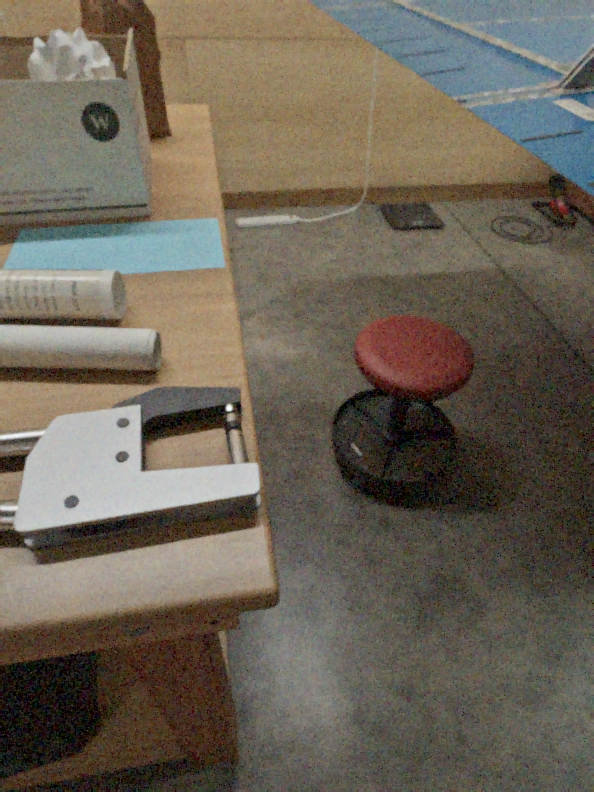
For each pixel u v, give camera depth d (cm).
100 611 30.3
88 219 68.0
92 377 45.2
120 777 96.5
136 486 34.0
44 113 58.4
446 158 282.4
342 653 114.4
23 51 72.1
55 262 59.4
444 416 156.3
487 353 195.9
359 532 137.2
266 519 35.4
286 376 182.3
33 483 33.9
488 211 292.5
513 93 62.4
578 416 172.3
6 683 77.3
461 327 207.8
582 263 251.1
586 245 265.6
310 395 175.5
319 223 273.5
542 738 103.4
